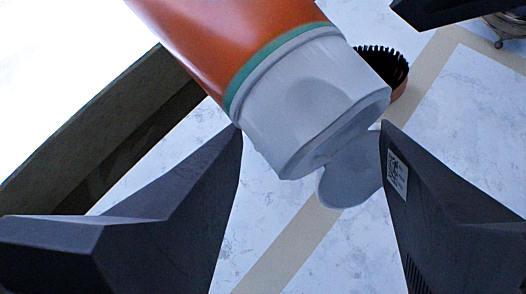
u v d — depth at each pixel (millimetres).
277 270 307
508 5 67
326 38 92
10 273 60
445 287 75
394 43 437
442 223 76
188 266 89
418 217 89
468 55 418
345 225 323
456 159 346
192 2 102
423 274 87
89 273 55
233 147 115
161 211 80
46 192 532
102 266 55
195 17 100
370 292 289
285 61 88
